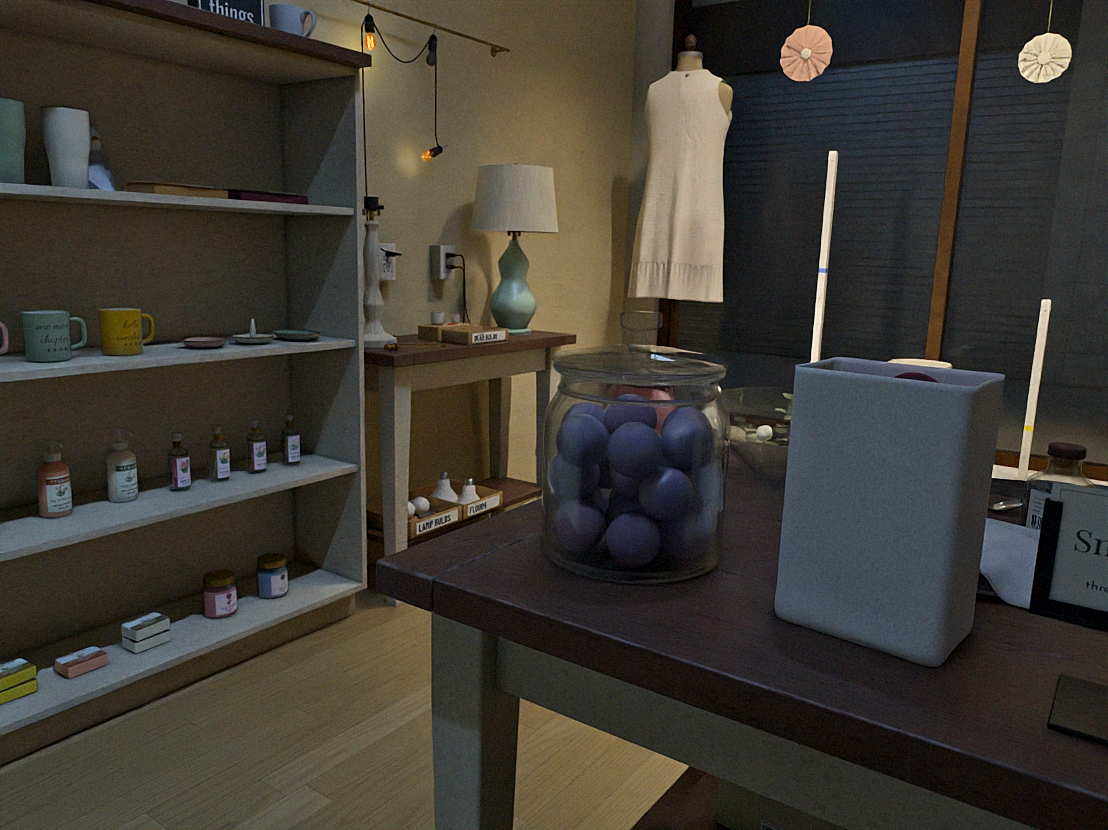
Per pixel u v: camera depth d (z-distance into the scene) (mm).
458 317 2783
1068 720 554
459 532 896
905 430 619
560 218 3491
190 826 1557
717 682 616
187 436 2229
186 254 2159
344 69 2124
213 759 1760
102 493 2026
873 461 637
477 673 806
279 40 1911
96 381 2016
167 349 1988
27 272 1861
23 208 1838
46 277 1894
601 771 1758
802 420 668
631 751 1831
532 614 708
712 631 679
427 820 1592
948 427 597
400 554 827
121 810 1595
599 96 3604
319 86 2232
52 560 1988
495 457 3209
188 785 1674
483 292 3154
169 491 2058
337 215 2262
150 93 2029
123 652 1976
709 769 699
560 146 3424
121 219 2013
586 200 3629
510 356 2830
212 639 2053
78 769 1714
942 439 601
